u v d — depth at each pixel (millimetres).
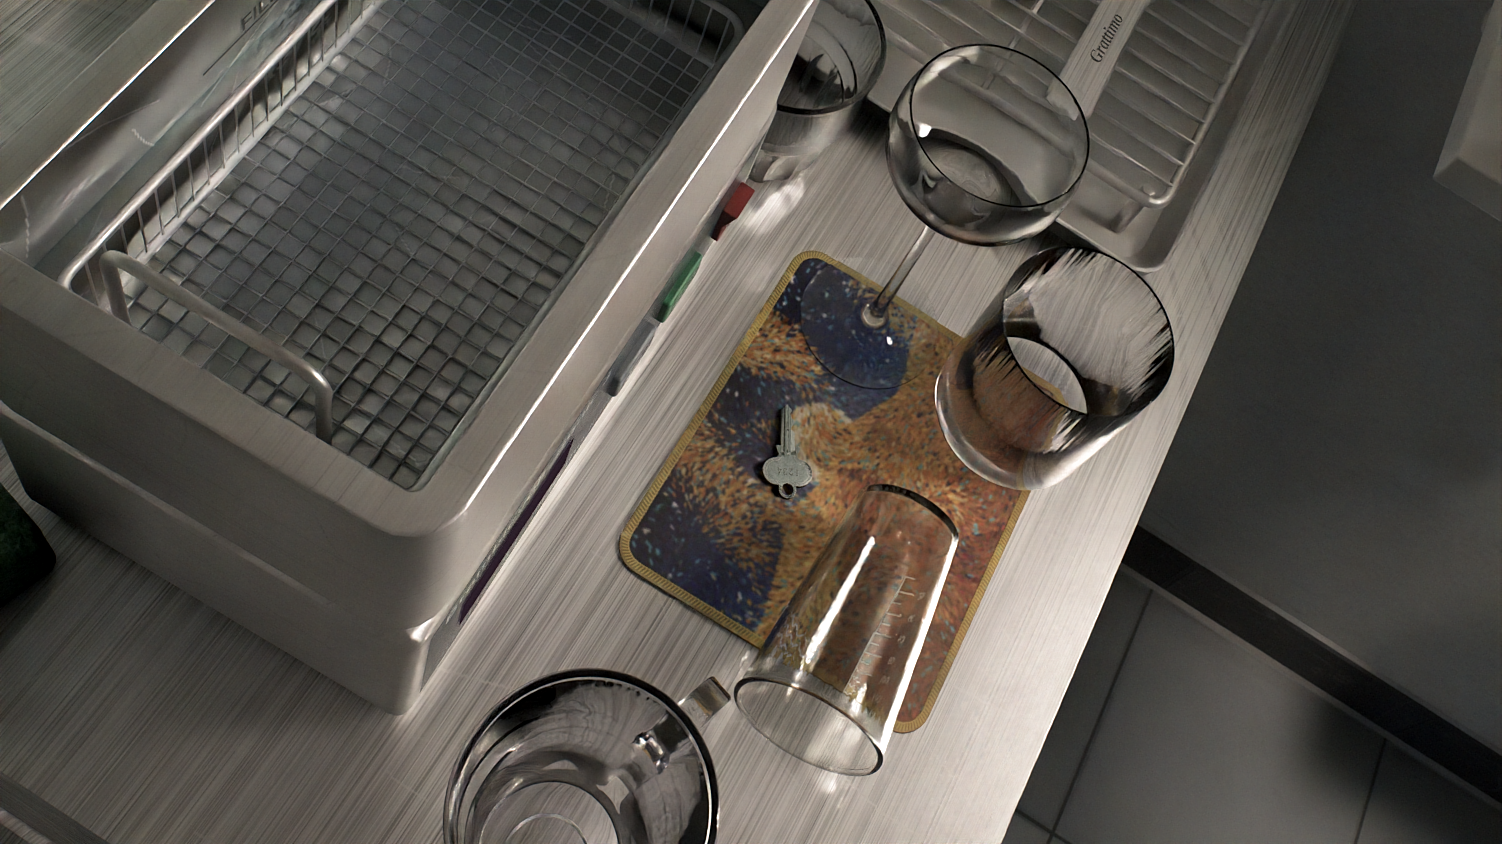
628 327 581
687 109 578
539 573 646
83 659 583
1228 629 1716
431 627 520
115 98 470
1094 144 842
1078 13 825
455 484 439
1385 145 1132
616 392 639
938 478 718
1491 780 1680
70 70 700
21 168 449
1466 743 1651
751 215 763
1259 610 1657
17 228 457
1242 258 836
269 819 574
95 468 517
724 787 625
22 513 570
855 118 810
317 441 434
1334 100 1124
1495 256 1157
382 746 597
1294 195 1210
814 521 690
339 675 580
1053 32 875
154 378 430
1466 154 751
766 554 676
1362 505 1452
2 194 444
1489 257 1161
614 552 660
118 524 559
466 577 533
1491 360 1237
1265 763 1657
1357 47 1081
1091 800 1584
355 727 597
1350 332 1291
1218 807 1618
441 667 617
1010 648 688
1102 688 1648
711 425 699
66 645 583
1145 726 1640
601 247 489
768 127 675
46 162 453
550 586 645
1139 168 785
